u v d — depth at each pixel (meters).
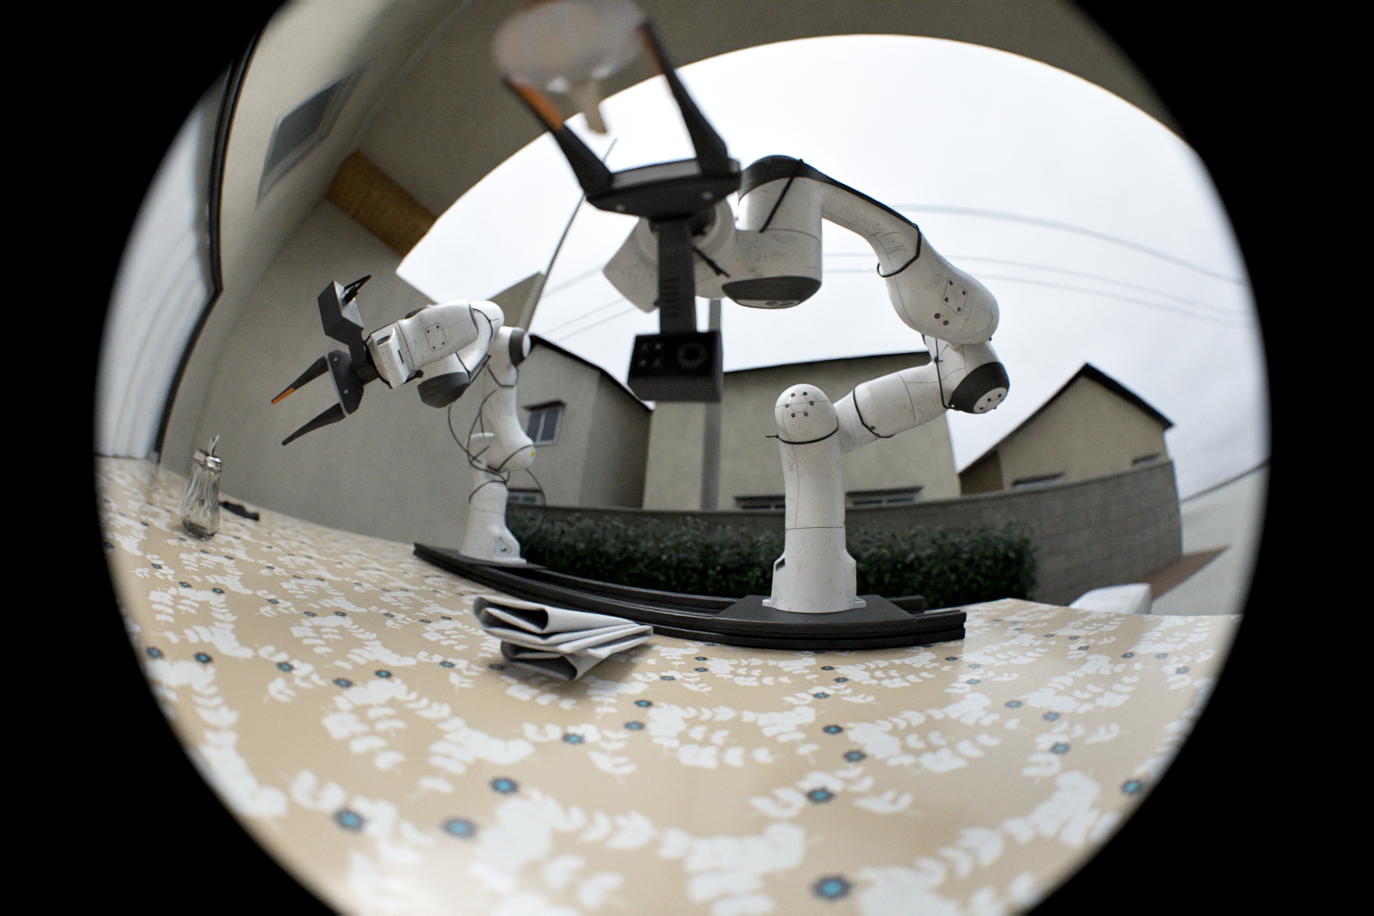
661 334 0.240
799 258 0.284
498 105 0.833
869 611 0.423
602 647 0.296
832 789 0.102
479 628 0.347
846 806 0.084
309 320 0.948
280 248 0.649
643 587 2.941
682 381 0.224
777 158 0.260
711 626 0.454
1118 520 1.418
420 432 1.998
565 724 0.174
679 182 0.177
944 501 2.599
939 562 1.901
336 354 0.306
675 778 0.126
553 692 0.224
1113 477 1.584
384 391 1.722
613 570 3.007
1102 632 0.120
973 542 1.894
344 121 0.412
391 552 0.705
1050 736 0.056
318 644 0.130
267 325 0.705
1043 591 1.778
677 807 0.099
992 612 0.385
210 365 0.372
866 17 0.396
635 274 0.273
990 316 0.310
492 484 0.871
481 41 0.503
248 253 0.363
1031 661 0.162
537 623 0.282
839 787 0.102
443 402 0.496
